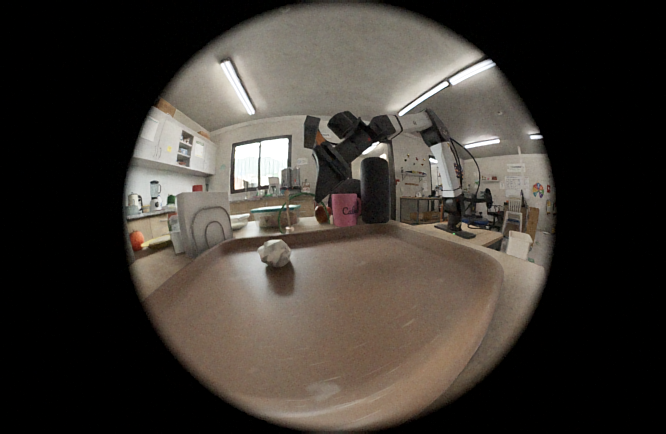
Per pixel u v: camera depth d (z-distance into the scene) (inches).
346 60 29.97
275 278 4.85
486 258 3.15
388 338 2.08
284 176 73.23
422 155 112.14
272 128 73.99
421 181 115.24
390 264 5.81
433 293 3.24
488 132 48.24
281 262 5.71
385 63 29.27
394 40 14.64
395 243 8.48
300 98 56.95
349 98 60.92
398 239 9.19
